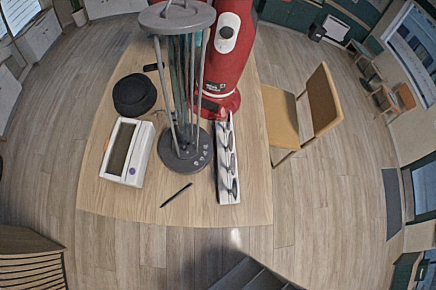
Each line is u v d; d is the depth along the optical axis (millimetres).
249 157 546
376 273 994
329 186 1367
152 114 549
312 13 1883
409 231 1140
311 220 1221
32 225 765
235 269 992
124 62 634
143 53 668
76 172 1083
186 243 1046
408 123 1513
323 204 1290
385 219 1301
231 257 1045
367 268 1034
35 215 818
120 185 450
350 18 1925
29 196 860
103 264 856
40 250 517
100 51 1629
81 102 1326
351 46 2537
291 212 1231
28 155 997
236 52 382
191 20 132
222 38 340
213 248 1058
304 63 2038
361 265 1055
